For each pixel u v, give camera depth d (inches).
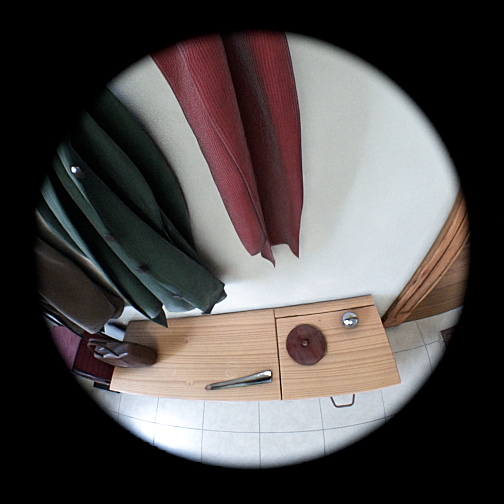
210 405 40.15
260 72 7.25
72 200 9.72
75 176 7.69
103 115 9.66
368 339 26.29
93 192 9.21
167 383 28.90
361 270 25.18
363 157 13.67
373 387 22.26
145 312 16.94
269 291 29.10
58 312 21.36
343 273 25.63
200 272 16.99
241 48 6.97
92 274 25.40
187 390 27.63
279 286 27.99
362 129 12.13
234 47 7.23
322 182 15.37
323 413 34.43
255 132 11.11
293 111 8.57
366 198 16.49
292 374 26.03
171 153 13.40
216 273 25.21
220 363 29.35
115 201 10.34
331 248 21.65
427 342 36.62
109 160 9.55
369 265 24.34
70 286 21.35
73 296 21.42
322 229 19.38
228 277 25.99
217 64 6.30
